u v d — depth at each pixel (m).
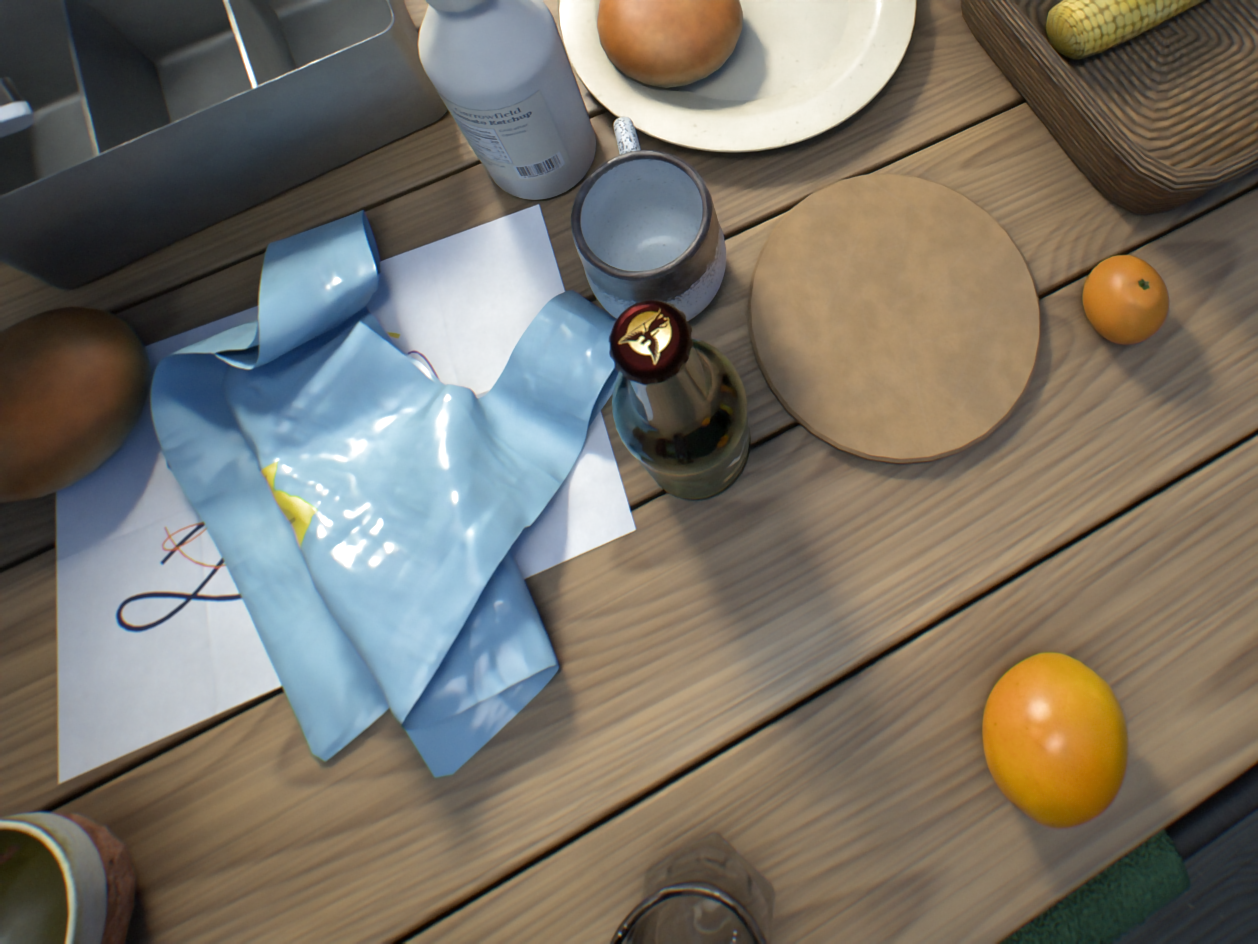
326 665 0.468
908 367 0.543
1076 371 0.551
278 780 0.452
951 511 0.513
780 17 0.677
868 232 0.585
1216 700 0.468
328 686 0.463
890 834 0.441
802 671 0.475
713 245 0.504
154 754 0.462
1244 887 1.093
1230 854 1.108
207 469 0.509
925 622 0.486
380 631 0.439
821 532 0.507
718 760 0.456
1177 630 0.484
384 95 0.585
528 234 0.595
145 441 0.531
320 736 0.455
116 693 0.469
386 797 0.448
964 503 0.515
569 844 0.441
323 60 0.534
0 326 0.566
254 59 0.553
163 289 0.579
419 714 0.435
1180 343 0.560
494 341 0.560
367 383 0.520
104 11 0.607
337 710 0.460
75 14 0.567
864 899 0.429
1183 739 0.460
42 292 0.576
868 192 0.599
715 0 0.628
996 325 0.555
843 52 0.655
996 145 0.628
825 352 0.547
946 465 0.525
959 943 0.421
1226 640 0.481
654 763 0.455
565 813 0.445
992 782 0.451
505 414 0.534
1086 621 0.486
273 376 0.523
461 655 0.454
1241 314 0.569
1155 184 0.533
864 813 0.445
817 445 0.530
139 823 0.443
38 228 0.520
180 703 0.467
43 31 0.595
